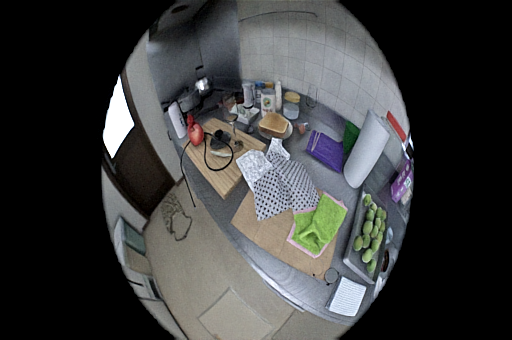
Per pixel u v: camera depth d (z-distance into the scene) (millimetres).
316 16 198
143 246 771
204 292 699
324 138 439
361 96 284
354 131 352
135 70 307
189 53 755
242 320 562
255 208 296
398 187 179
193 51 777
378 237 158
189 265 837
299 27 297
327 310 125
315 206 281
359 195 274
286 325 497
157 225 1037
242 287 763
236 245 252
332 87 384
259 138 461
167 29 350
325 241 215
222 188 321
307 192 289
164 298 504
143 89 513
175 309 475
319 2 129
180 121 468
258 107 616
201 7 381
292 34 346
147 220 994
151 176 1037
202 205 1229
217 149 413
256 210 293
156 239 925
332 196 298
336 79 345
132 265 340
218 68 848
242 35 502
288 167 342
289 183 291
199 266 848
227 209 307
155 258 776
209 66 908
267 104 485
